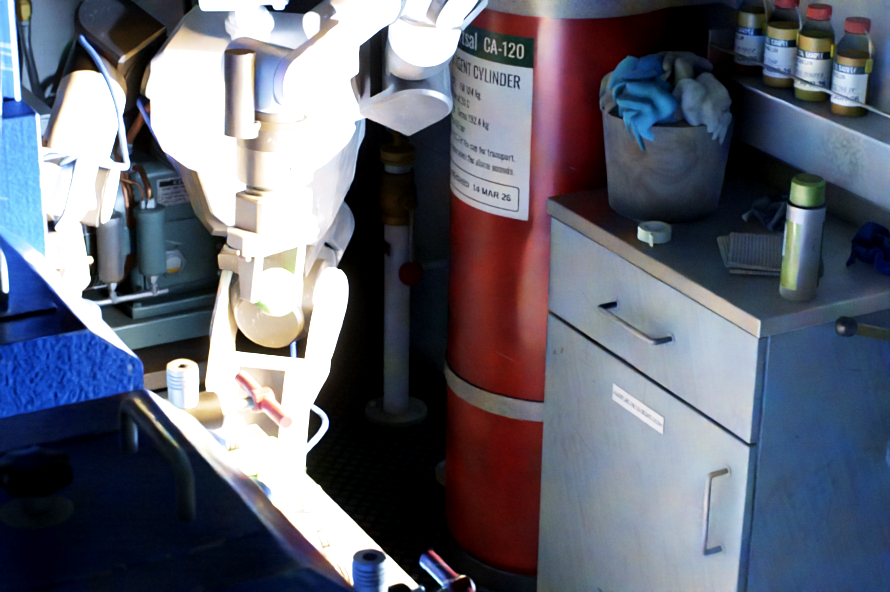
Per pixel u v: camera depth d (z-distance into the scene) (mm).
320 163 2540
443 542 3967
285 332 2758
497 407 3620
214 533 1146
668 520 3180
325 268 2781
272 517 1188
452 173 3588
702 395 3027
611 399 3275
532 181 3428
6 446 1239
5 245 1579
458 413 3718
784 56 3227
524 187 3437
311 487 2324
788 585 3087
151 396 1321
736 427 2959
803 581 3102
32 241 1725
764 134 3426
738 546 3011
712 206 3243
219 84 2508
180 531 1147
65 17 4264
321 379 2772
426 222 4679
